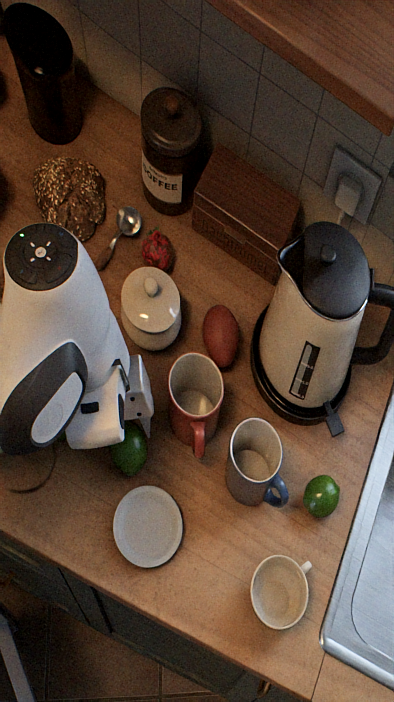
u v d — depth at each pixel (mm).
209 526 917
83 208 918
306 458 994
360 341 1075
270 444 913
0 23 937
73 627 1643
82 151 966
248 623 908
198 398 944
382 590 1180
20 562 1210
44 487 848
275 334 896
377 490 1025
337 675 939
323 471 1000
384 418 1057
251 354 976
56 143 950
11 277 542
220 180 956
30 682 1580
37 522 836
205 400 947
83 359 620
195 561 899
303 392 941
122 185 978
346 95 622
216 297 996
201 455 872
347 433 1030
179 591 883
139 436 859
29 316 552
